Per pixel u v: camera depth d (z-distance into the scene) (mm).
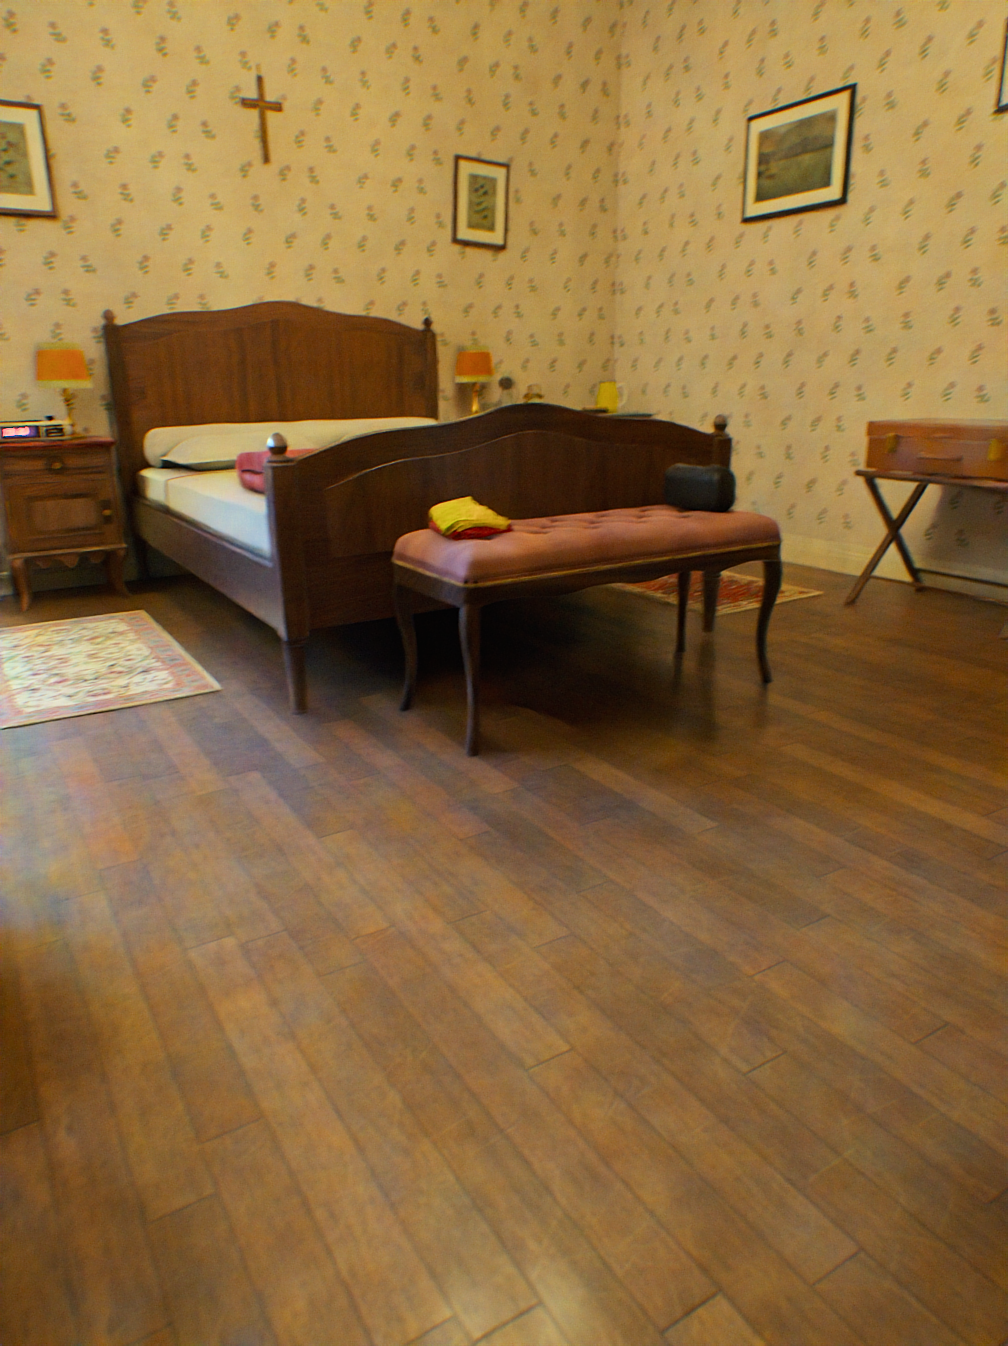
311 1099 1102
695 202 4370
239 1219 946
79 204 3573
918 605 3402
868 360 3724
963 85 3222
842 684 2548
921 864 1611
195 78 3670
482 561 1985
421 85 4140
